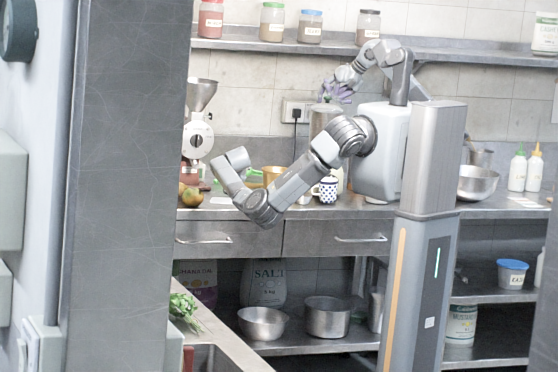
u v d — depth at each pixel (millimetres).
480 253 5837
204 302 5090
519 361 5292
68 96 1585
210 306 5119
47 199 1733
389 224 4882
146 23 1548
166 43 1564
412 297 4011
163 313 1648
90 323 1610
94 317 1610
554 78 5848
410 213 3976
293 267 5531
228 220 4606
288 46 4962
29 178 1836
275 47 4941
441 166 3990
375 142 4005
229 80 5210
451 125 3981
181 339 1751
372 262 5614
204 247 4593
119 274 1610
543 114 5870
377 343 4989
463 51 5440
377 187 4036
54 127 1700
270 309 5026
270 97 5301
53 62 1707
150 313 1640
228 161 4408
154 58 1563
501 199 5250
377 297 5063
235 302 5328
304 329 5026
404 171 3993
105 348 1626
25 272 1856
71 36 1569
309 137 4954
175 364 1756
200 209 4537
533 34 5565
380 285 5731
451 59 5269
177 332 1759
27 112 1851
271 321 5019
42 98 1764
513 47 5704
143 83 1565
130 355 1643
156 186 1603
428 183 3959
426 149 3930
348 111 5462
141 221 1606
